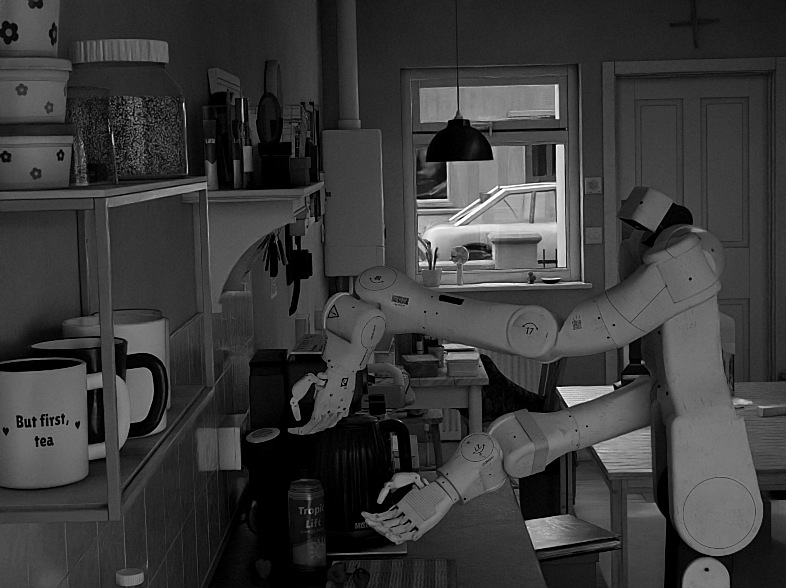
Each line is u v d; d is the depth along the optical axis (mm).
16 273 1381
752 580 4729
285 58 4923
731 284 7661
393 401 4567
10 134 1080
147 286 2099
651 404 2647
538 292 7588
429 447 7654
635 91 7563
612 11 7446
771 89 7526
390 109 7496
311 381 2498
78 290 1646
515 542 2783
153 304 2146
